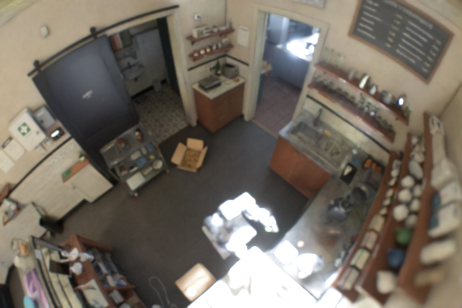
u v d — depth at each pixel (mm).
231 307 1047
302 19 1564
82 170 1921
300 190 2509
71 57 1191
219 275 1940
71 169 1861
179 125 3429
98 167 2273
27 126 1083
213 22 2216
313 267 1083
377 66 1297
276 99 3978
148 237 2179
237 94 2979
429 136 803
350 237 1389
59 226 1974
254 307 1098
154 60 3737
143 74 3762
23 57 783
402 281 358
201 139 3225
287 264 1288
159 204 2480
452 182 421
